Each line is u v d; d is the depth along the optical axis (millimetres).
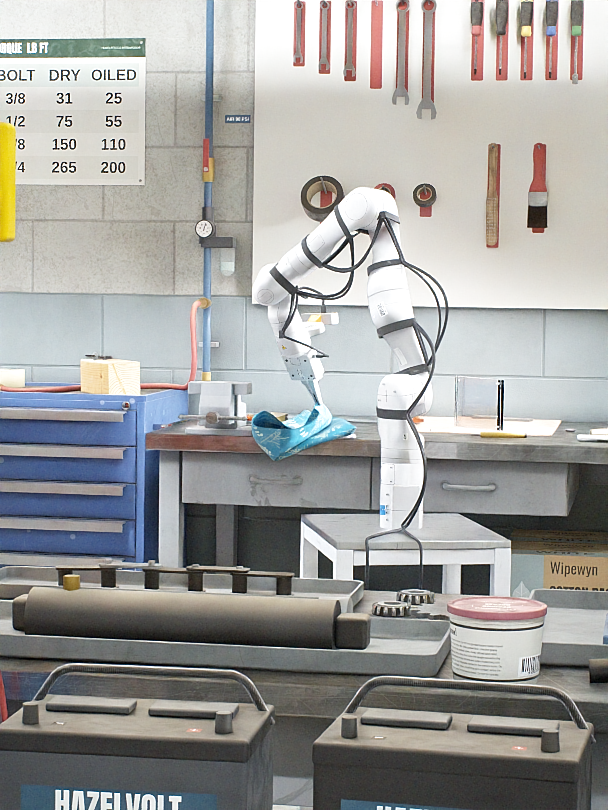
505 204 5173
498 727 1965
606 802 2282
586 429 4925
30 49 5403
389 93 5212
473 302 5204
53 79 5396
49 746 1952
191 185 5345
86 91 5381
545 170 5149
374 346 5279
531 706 2241
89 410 4959
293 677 2326
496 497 4536
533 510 4522
